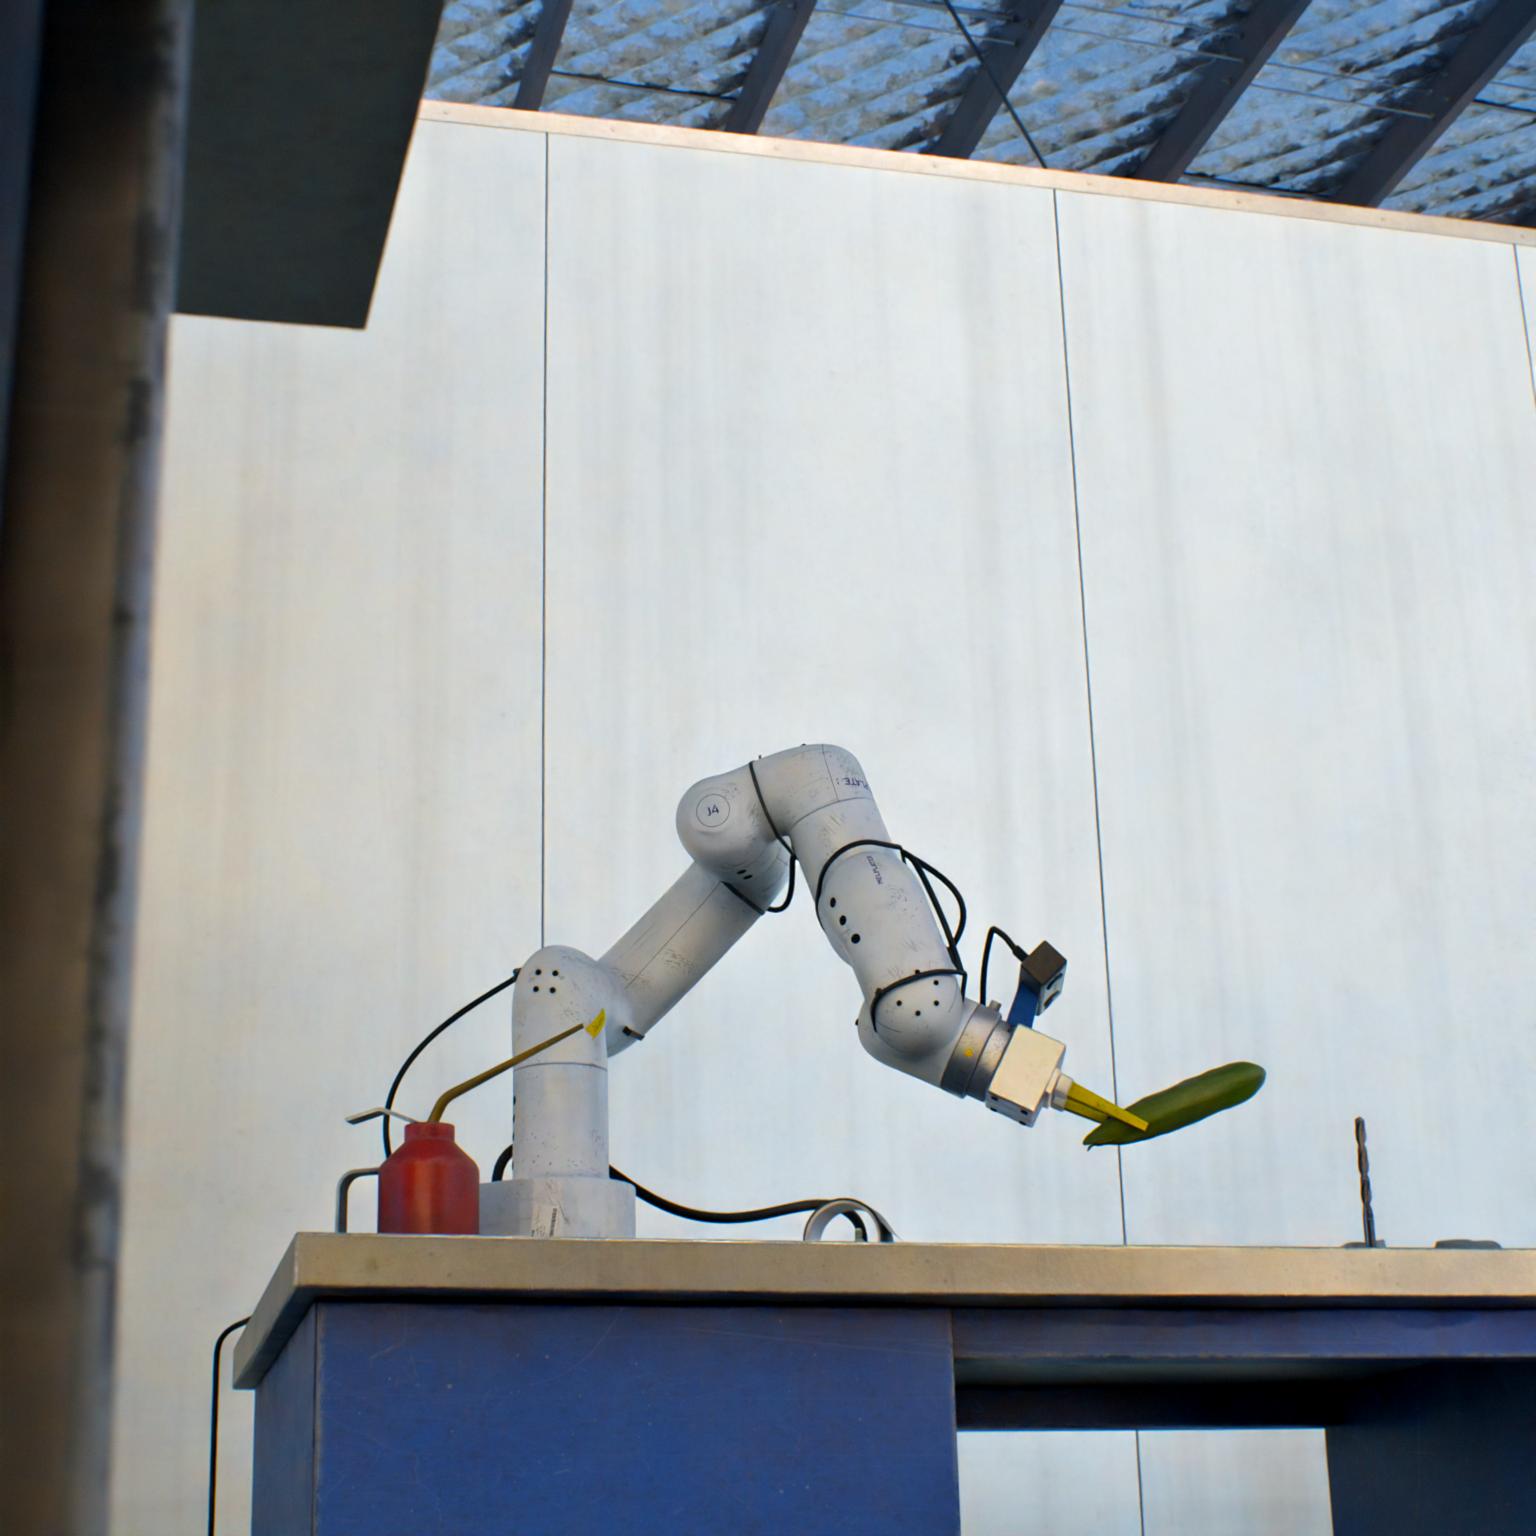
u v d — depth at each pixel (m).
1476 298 5.223
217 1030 4.172
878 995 2.169
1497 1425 2.451
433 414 4.600
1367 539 4.979
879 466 4.778
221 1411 3.990
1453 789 4.852
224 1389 4.001
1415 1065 4.655
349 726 4.384
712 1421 2.002
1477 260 5.254
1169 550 4.867
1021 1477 4.253
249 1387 2.540
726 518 4.671
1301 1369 2.610
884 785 4.581
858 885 2.211
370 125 0.557
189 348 4.530
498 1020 4.287
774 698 4.583
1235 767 4.757
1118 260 5.045
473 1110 4.230
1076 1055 4.507
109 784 0.288
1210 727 4.770
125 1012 0.283
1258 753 4.777
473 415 4.618
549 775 4.441
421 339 4.640
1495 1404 2.457
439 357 4.637
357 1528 1.915
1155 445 4.932
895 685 4.647
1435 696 4.906
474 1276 1.954
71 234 0.307
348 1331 1.958
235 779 4.309
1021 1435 4.275
